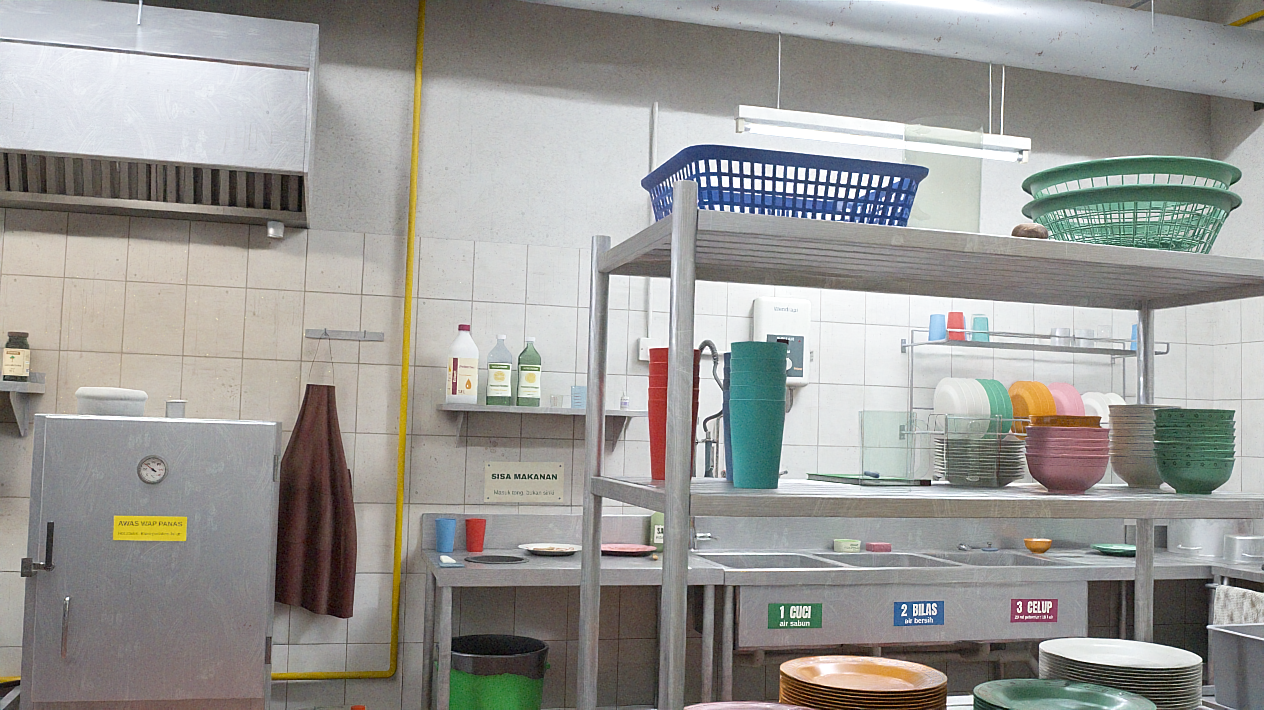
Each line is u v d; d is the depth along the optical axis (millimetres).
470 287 4220
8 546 3755
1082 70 4491
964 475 1712
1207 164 1636
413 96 4202
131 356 3893
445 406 3951
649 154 4435
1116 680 1722
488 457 4203
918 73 4775
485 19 4290
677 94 4480
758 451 1457
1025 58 4394
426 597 4052
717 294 4479
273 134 3114
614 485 1577
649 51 4459
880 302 4667
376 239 4138
